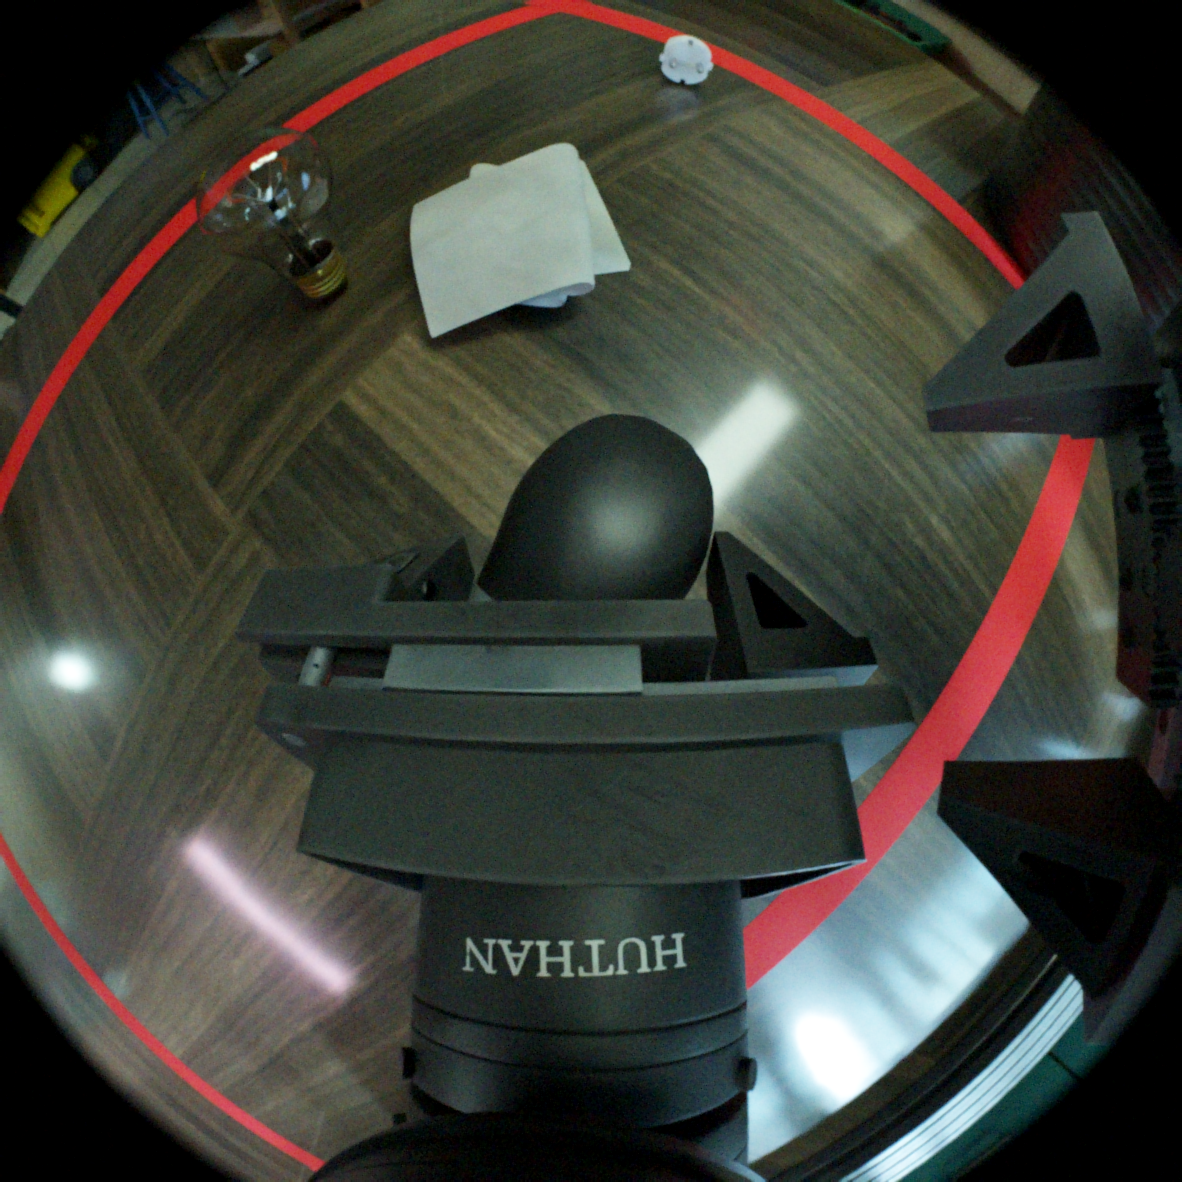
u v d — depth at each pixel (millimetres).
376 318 191
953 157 218
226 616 183
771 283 200
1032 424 62
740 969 55
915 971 190
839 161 208
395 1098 173
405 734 61
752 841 54
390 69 198
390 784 59
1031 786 56
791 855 52
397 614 74
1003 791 58
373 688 74
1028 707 199
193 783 178
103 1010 157
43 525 176
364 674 82
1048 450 206
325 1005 175
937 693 196
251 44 901
